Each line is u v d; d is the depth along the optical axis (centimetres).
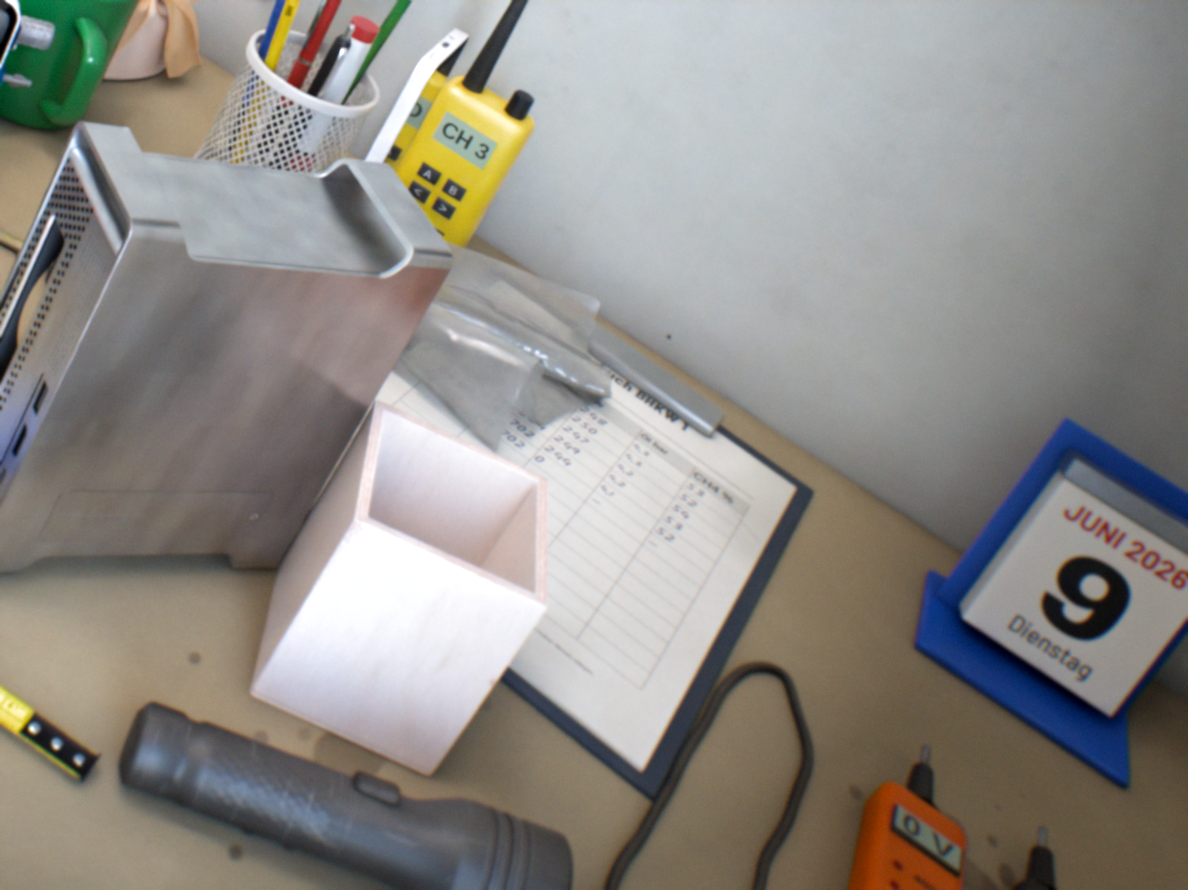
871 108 95.3
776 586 87.5
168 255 58.5
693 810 70.5
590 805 68.2
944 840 71.4
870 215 96.7
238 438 65.8
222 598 69.6
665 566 84.0
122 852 57.1
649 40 100.0
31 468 62.1
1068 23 89.8
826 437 100.9
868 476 100.3
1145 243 90.6
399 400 86.8
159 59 107.2
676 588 82.8
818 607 87.4
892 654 86.6
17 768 58.3
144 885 56.4
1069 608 87.8
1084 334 93.1
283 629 64.9
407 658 63.6
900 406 98.5
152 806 59.2
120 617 66.3
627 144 102.1
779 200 98.8
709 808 71.0
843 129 96.3
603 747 71.1
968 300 95.4
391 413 68.4
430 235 65.4
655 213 102.4
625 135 102.1
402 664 63.8
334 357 65.2
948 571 96.1
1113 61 89.2
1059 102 90.9
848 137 96.2
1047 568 88.1
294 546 71.2
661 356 104.1
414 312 65.5
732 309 101.6
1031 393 95.1
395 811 59.1
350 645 63.8
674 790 71.1
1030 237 93.1
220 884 57.6
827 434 100.8
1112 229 91.2
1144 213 90.3
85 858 56.3
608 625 78.0
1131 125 89.6
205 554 71.5
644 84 100.8
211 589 69.8
